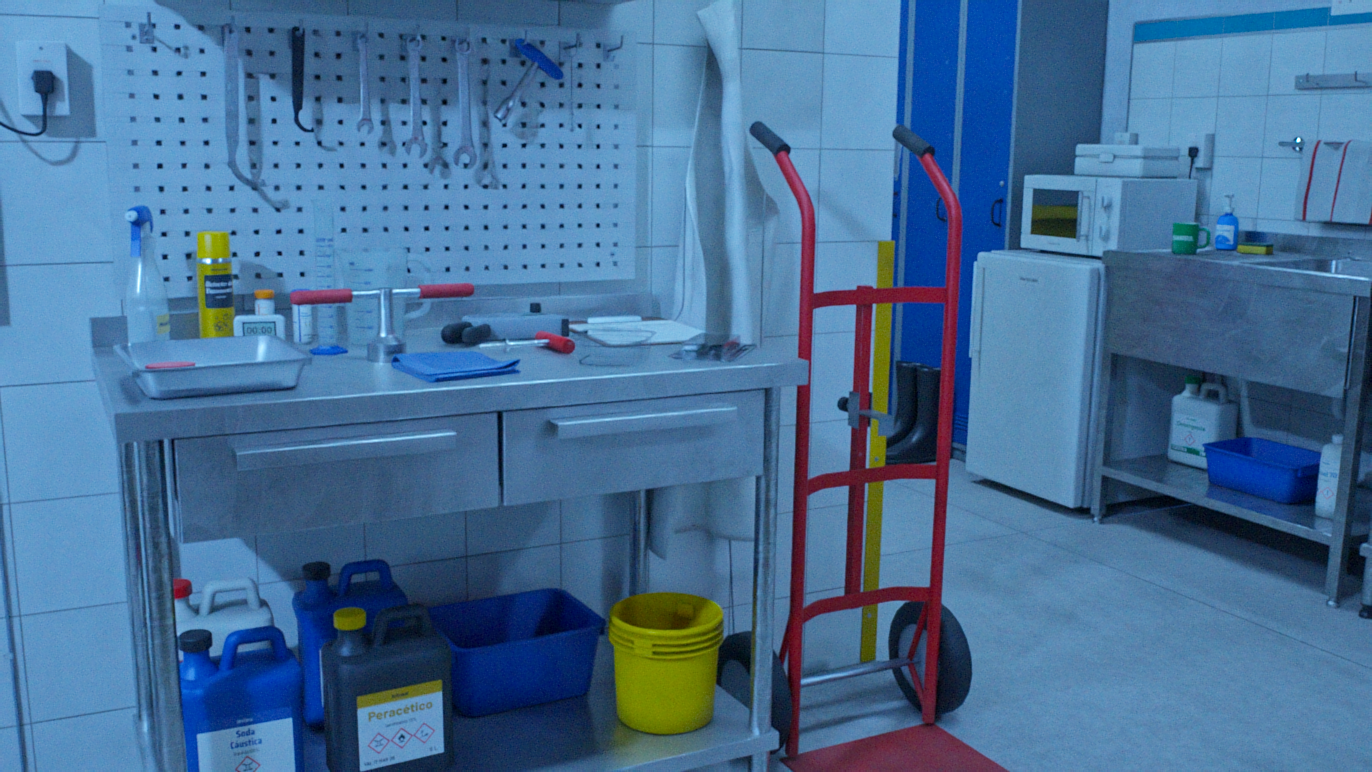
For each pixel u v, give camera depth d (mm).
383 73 2252
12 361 2086
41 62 1988
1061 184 4353
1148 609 3401
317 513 1766
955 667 2639
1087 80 4700
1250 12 4142
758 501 2138
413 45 2266
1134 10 4581
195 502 1687
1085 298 4088
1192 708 2791
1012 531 4092
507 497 1892
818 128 2716
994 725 2703
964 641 2654
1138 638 3196
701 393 2000
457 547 2506
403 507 1821
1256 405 4246
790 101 2673
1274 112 4095
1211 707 2796
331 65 2209
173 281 2153
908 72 5103
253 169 2180
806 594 2916
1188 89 4395
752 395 2057
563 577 2624
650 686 2185
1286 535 4076
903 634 2784
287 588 2364
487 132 2357
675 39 2529
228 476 1701
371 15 2254
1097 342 4141
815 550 2906
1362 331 3277
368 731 1963
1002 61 4612
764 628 2174
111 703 2253
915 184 5119
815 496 2879
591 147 2457
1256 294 3543
